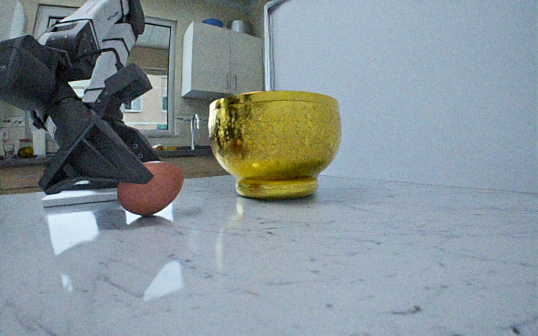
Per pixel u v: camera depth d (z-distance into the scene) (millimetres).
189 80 1975
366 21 432
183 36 2151
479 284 81
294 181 302
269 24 698
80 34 221
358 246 148
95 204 281
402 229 170
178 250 150
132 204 209
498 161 267
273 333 74
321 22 534
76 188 328
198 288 104
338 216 222
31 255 114
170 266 126
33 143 1322
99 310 77
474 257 106
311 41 571
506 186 257
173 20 2086
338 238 166
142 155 266
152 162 233
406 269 109
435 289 86
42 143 1367
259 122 258
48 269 102
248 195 315
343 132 520
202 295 98
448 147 333
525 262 86
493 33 245
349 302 89
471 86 290
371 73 444
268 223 211
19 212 213
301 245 157
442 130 340
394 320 73
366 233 171
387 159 434
